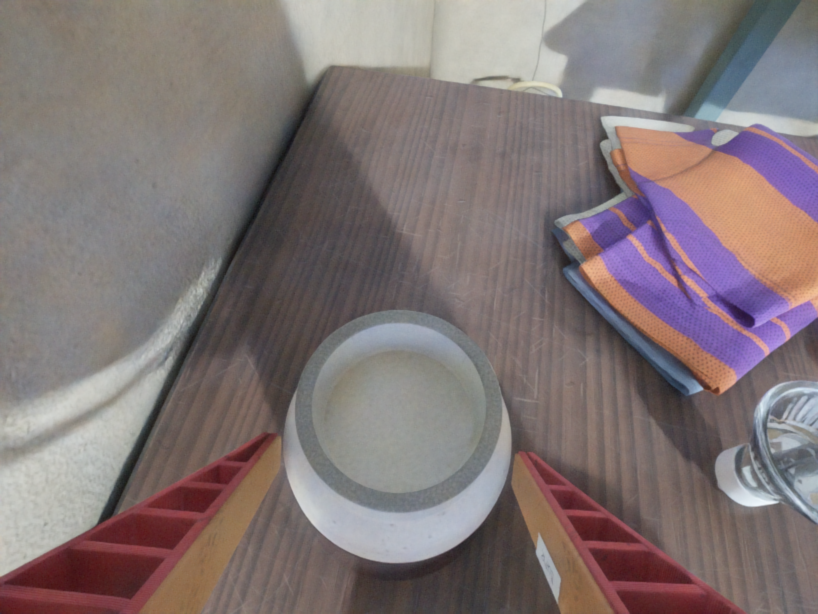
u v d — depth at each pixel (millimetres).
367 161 272
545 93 1109
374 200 255
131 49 150
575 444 187
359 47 433
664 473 182
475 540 167
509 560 164
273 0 244
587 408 195
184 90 183
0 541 130
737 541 169
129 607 55
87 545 66
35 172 123
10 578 57
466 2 961
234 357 202
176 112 181
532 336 213
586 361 207
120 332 170
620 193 265
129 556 65
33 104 119
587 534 88
